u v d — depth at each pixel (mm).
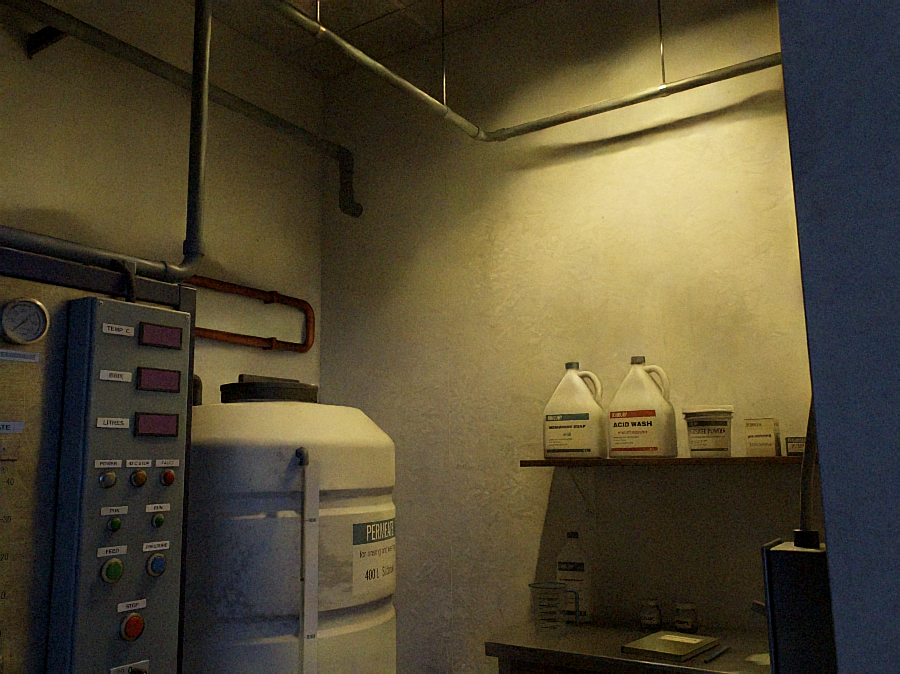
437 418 2705
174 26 2617
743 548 2103
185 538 1400
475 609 2529
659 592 2211
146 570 1262
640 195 2396
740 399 2157
